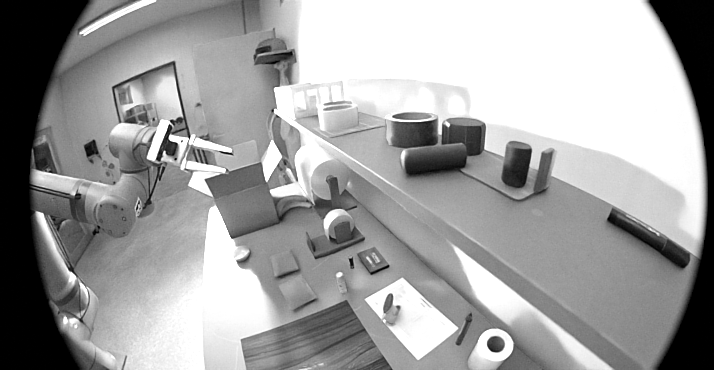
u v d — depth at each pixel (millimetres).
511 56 363
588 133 282
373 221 1004
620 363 72
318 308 640
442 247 762
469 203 249
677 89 112
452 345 501
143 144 365
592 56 226
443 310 599
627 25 147
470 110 506
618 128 229
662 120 153
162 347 1120
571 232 183
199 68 1948
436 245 790
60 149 1636
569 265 150
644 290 99
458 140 352
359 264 792
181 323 1349
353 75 951
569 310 117
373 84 838
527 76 351
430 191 278
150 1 1403
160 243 2255
